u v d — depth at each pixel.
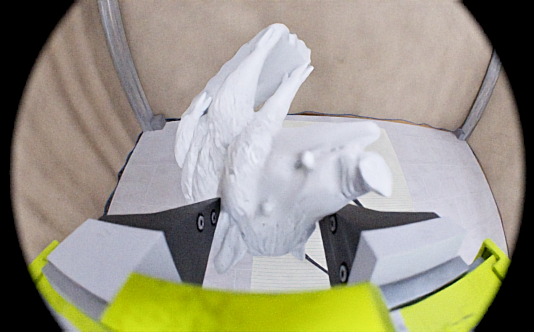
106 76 0.336
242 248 0.090
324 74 0.458
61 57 0.160
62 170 0.234
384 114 0.539
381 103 0.505
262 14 0.337
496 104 0.280
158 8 0.289
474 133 0.451
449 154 0.465
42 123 0.161
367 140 0.060
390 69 0.411
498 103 0.267
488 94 0.305
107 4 0.195
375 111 0.533
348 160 0.058
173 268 0.050
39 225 0.147
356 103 0.524
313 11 0.326
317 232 0.353
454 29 0.233
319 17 0.335
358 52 0.395
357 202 0.342
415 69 0.399
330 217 0.076
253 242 0.087
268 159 0.084
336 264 0.064
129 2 0.243
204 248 0.079
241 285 0.299
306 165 0.068
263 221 0.081
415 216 0.052
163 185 0.425
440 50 0.310
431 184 0.400
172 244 0.052
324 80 0.472
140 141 0.526
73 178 0.271
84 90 0.269
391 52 0.370
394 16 0.284
